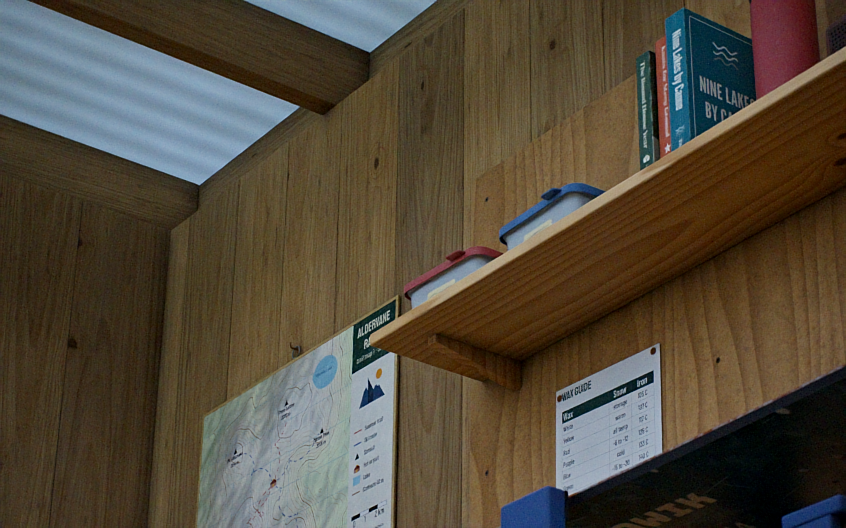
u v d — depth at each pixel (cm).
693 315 265.5
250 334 367.3
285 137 393.8
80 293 389.2
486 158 319.9
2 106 394.5
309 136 370.5
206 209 396.8
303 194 366.0
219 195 393.9
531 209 273.3
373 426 323.1
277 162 377.9
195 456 371.2
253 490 348.6
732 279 261.2
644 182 248.9
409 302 326.3
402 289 329.2
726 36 260.0
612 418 272.8
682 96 251.9
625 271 269.1
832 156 242.8
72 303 387.4
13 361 375.1
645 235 260.5
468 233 318.0
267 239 372.4
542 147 305.1
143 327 394.8
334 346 340.2
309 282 355.0
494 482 290.8
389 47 370.4
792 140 239.8
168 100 391.6
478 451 296.2
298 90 362.0
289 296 359.4
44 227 389.9
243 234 380.8
